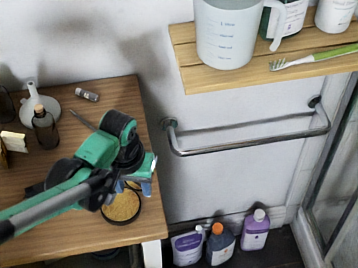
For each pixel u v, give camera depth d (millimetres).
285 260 1688
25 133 967
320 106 1235
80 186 529
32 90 935
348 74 1191
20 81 1022
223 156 1376
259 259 1690
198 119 1229
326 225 1666
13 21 906
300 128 1342
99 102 1015
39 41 952
